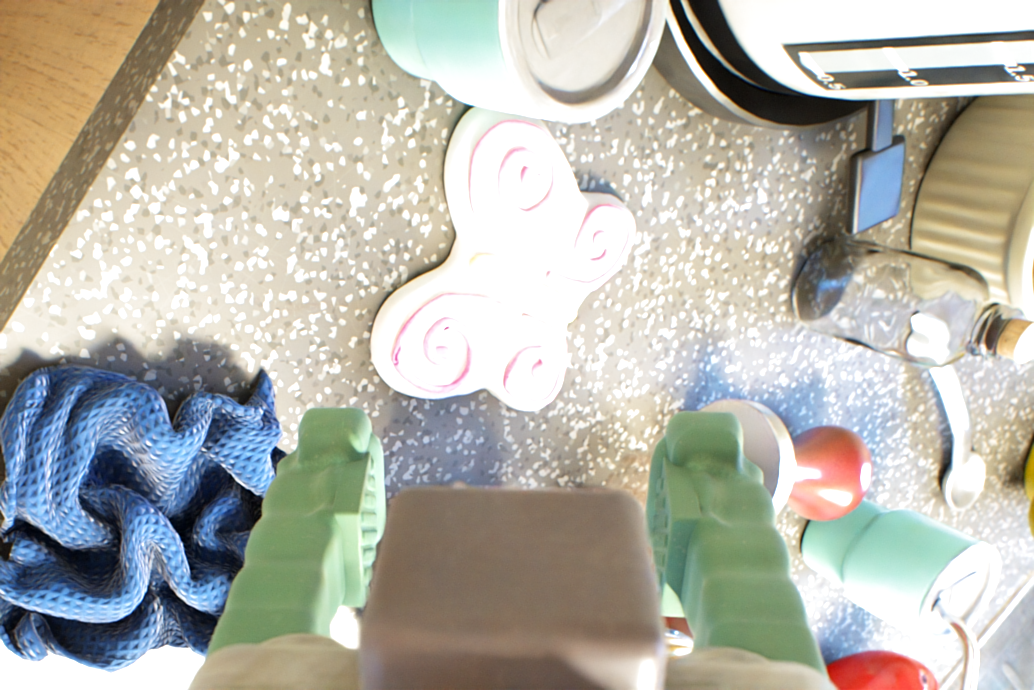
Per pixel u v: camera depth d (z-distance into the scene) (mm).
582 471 452
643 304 424
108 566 352
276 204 334
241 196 327
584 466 451
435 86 340
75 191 313
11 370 320
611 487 465
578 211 374
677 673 135
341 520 207
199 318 339
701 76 359
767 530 198
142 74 310
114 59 334
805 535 545
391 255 361
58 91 364
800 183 432
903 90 336
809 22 320
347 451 224
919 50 304
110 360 332
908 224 474
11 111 398
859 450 476
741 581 183
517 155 348
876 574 506
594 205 379
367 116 334
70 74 362
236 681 136
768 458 430
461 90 297
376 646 108
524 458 433
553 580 113
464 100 305
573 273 385
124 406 324
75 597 335
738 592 180
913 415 543
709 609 179
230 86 310
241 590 185
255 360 356
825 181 438
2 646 362
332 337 365
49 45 395
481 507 128
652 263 416
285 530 203
